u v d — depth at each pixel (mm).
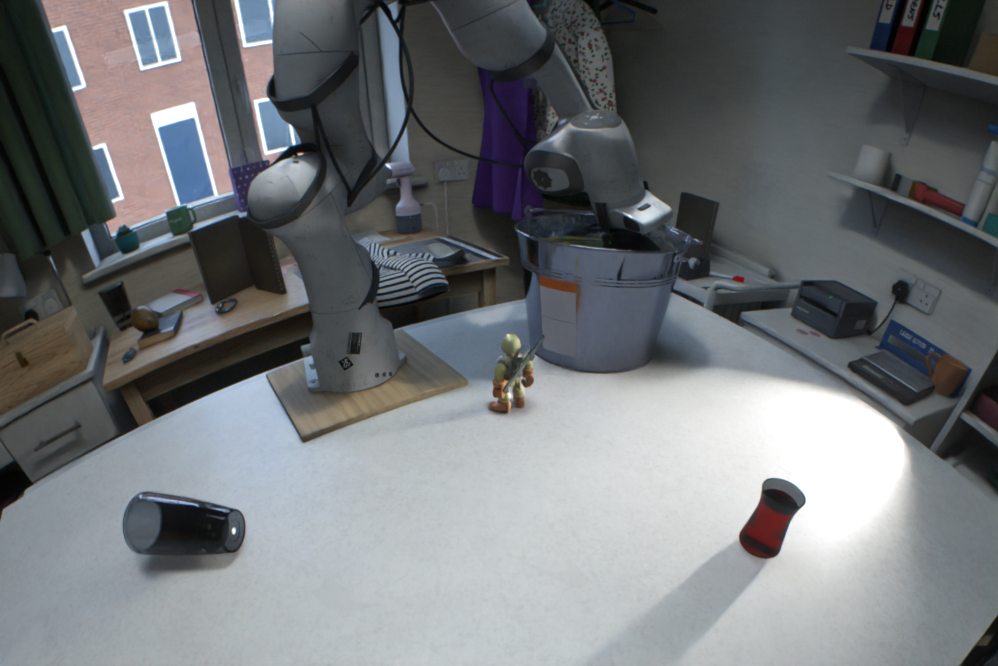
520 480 661
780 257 1355
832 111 875
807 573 585
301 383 801
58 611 544
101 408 1137
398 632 529
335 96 395
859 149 900
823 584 576
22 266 941
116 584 567
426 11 931
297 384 800
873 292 1163
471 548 593
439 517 621
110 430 1203
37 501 679
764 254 1398
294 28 306
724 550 600
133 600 553
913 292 1052
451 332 926
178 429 763
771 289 1222
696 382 831
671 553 595
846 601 563
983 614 561
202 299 1214
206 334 1044
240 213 1289
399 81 1132
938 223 868
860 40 665
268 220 478
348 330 692
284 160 446
